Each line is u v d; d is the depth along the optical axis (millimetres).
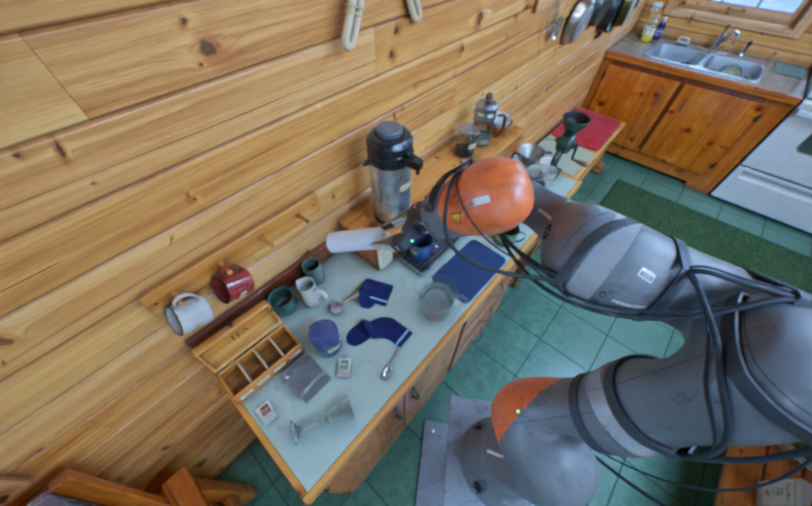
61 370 721
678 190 2888
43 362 684
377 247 715
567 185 1529
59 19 458
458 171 524
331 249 774
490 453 778
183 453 1233
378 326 1056
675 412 382
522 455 593
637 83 2705
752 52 2615
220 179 764
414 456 1588
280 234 980
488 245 1287
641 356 514
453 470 917
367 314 1089
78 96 513
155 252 739
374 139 913
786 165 2387
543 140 2575
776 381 300
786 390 296
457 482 899
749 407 315
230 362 923
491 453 775
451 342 1222
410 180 1041
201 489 1080
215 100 665
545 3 1455
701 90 2466
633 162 3159
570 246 422
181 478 1047
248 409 899
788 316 324
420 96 1168
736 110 2402
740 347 326
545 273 457
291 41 717
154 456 1116
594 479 568
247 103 717
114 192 622
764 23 2499
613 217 419
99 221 625
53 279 618
